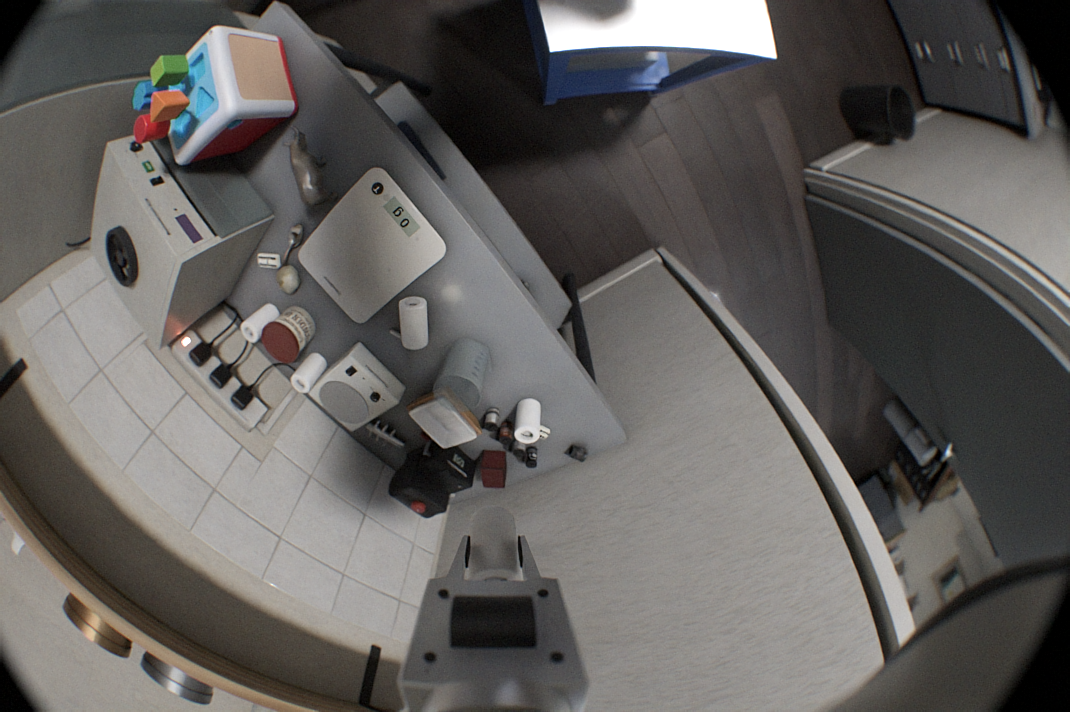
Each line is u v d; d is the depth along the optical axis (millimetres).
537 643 122
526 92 967
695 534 471
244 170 394
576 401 634
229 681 168
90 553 155
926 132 487
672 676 314
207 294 424
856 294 979
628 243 1276
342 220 437
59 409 182
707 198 1128
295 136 334
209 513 381
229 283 488
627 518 577
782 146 936
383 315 550
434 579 172
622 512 593
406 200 421
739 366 649
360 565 588
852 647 177
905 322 693
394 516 735
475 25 812
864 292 911
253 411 524
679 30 324
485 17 792
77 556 124
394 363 609
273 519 484
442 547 802
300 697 255
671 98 922
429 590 161
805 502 376
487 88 962
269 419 567
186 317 399
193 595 282
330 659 410
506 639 120
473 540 267
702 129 971
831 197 881
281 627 379
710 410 628
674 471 587
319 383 587
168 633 179
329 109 352
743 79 814
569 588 533
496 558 239
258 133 342
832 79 681
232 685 167
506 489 835
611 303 1188
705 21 303
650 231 1238
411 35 827
